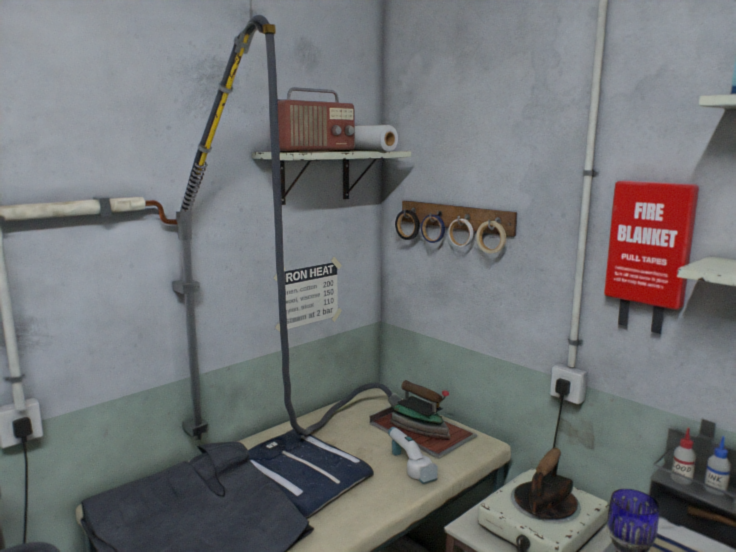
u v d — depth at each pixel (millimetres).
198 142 1548
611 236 1441
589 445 1615
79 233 1380
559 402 1663
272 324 1817
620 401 1530
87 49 1326
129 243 1466
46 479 1421
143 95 1429
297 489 1452
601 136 1461
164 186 1504
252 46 1611
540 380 1697
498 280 1751
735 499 1244
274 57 1216
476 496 1945
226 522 1381
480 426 1887
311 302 1910
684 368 1401
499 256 1735
